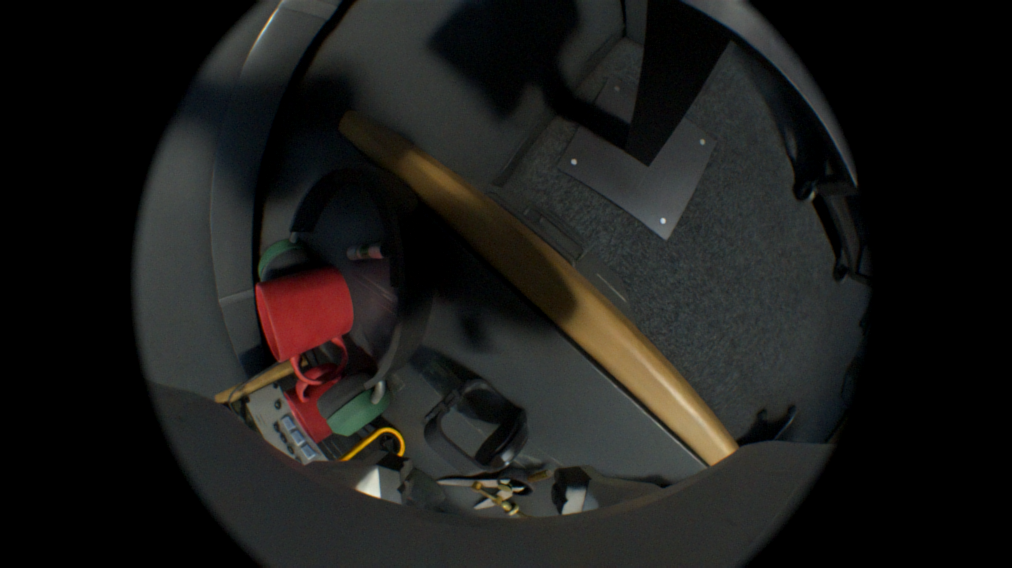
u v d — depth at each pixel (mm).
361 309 219
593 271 513
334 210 211
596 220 788
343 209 204
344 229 208
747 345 599
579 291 137
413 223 147
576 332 140
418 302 153
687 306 707
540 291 144
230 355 265
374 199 140
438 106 394
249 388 215
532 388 160
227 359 257
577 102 702
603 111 666
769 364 539
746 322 595
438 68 311
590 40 473
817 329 351
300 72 136
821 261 316
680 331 732
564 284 138
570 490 62
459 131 503
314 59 137
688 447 123
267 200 232
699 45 97
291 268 197
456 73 348
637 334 137
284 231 300
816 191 225
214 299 194
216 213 131
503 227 146
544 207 849
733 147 487
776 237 471
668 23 97
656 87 250
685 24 80
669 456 126
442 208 158
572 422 154
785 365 483
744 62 267
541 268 141
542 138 790
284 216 282
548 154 797
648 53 179
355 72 207
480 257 161
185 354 121
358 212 194
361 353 239
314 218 200
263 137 143
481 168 706
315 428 194
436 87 348
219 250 159
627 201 719
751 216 520
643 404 137
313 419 196
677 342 743
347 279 220
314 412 202
